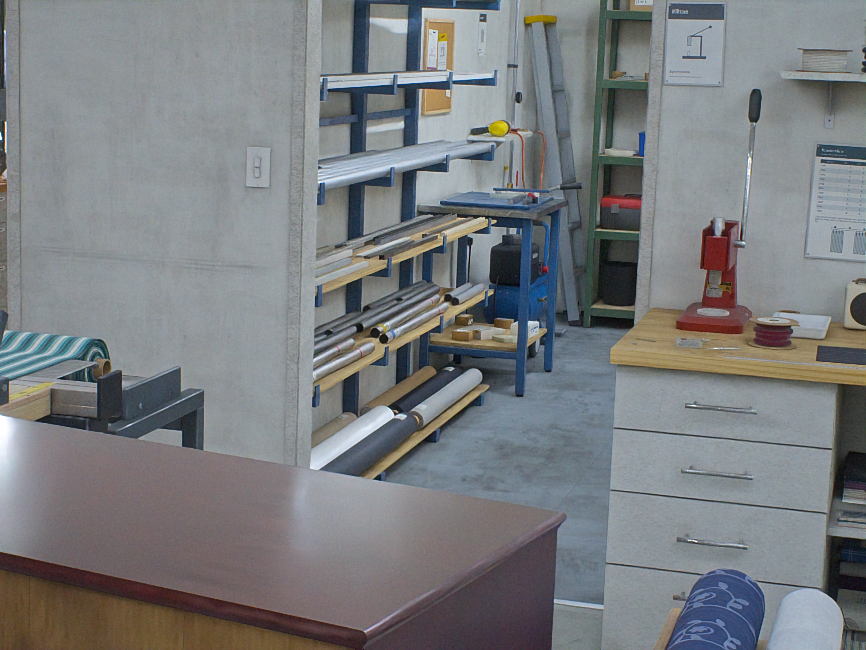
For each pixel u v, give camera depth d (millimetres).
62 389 3370
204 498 2085
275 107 4878
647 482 4081
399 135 7341
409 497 2123
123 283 5097
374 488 2159
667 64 4549
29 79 5078
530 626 2042
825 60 4279
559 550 5436
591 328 9607
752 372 3936
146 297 5083
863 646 4206
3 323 3257
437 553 1899
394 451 6382
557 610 4867
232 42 4883
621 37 9764
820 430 3948
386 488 2161
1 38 10870
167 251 5041
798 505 3989
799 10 4438
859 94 4429
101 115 5032
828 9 4417
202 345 5057
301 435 5047
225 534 1941
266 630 1709
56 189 5110
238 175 4941
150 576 1785
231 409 5063
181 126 4967
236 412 5060
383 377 7405
